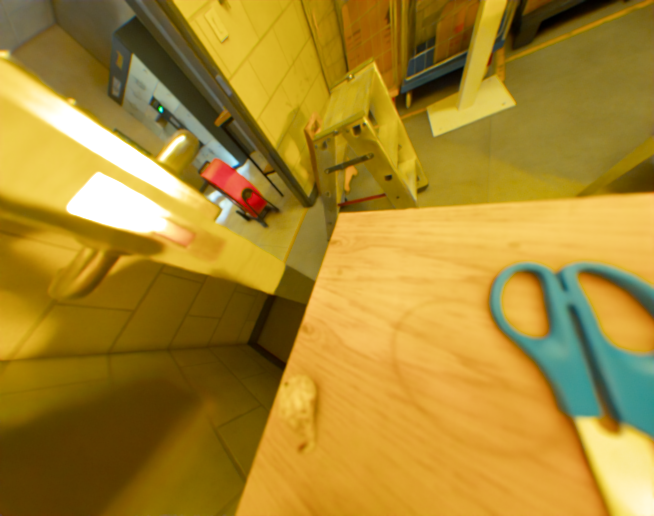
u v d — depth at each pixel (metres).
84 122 0.087
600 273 0.074
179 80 2.411
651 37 0.823
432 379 0.090
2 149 0.060
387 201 1.219
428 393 0.088
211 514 0.312
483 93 1.172
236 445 0.455
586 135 0.792
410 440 0.084
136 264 0.669
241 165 3.384
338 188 1.126
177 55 2.262
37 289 0.499
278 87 1.117
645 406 0.056
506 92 1.085
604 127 0.770
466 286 0.099
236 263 0.145
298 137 1.349
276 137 1.163
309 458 0.103
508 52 1.226
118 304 0.643
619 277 0.070
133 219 0.089
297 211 1.753
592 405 0.061
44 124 0.064
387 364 0.102
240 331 1.144
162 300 0.756
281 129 1.190
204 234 0.118
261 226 2.008
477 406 0.078
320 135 0.555
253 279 0.164
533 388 0.073
